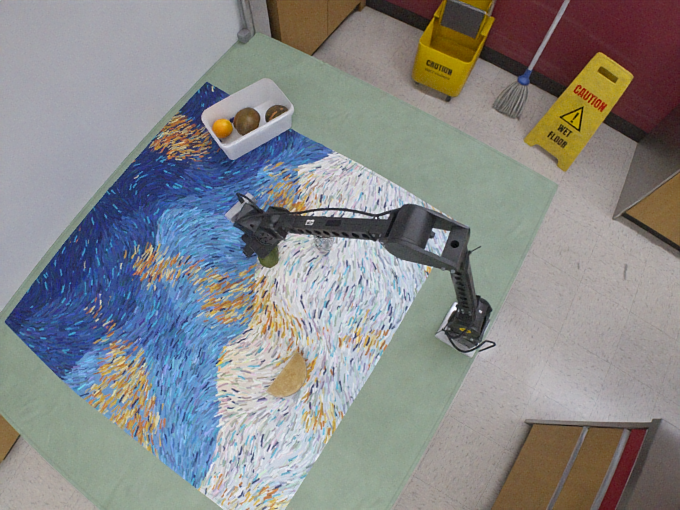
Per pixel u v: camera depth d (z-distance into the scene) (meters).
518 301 2.015
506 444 1.790
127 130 1.327
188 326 1.199
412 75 2.353
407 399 1.142
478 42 2.392
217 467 1.071
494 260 1.282
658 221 1.979
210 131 1.311
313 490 1.058
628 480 0.954
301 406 1.131
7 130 0.936
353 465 1.081
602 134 2.367
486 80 2.478
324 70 1.524
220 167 1.378
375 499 1.052
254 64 1.532
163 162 1.383
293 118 1.448
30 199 1.111
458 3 2.051
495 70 2.509
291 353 1.179
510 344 1.944
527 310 2.000
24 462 1.708
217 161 1.385
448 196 1.354
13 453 1.719
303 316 1.211
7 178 1.006
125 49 1.138
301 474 1.071
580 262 2.088
